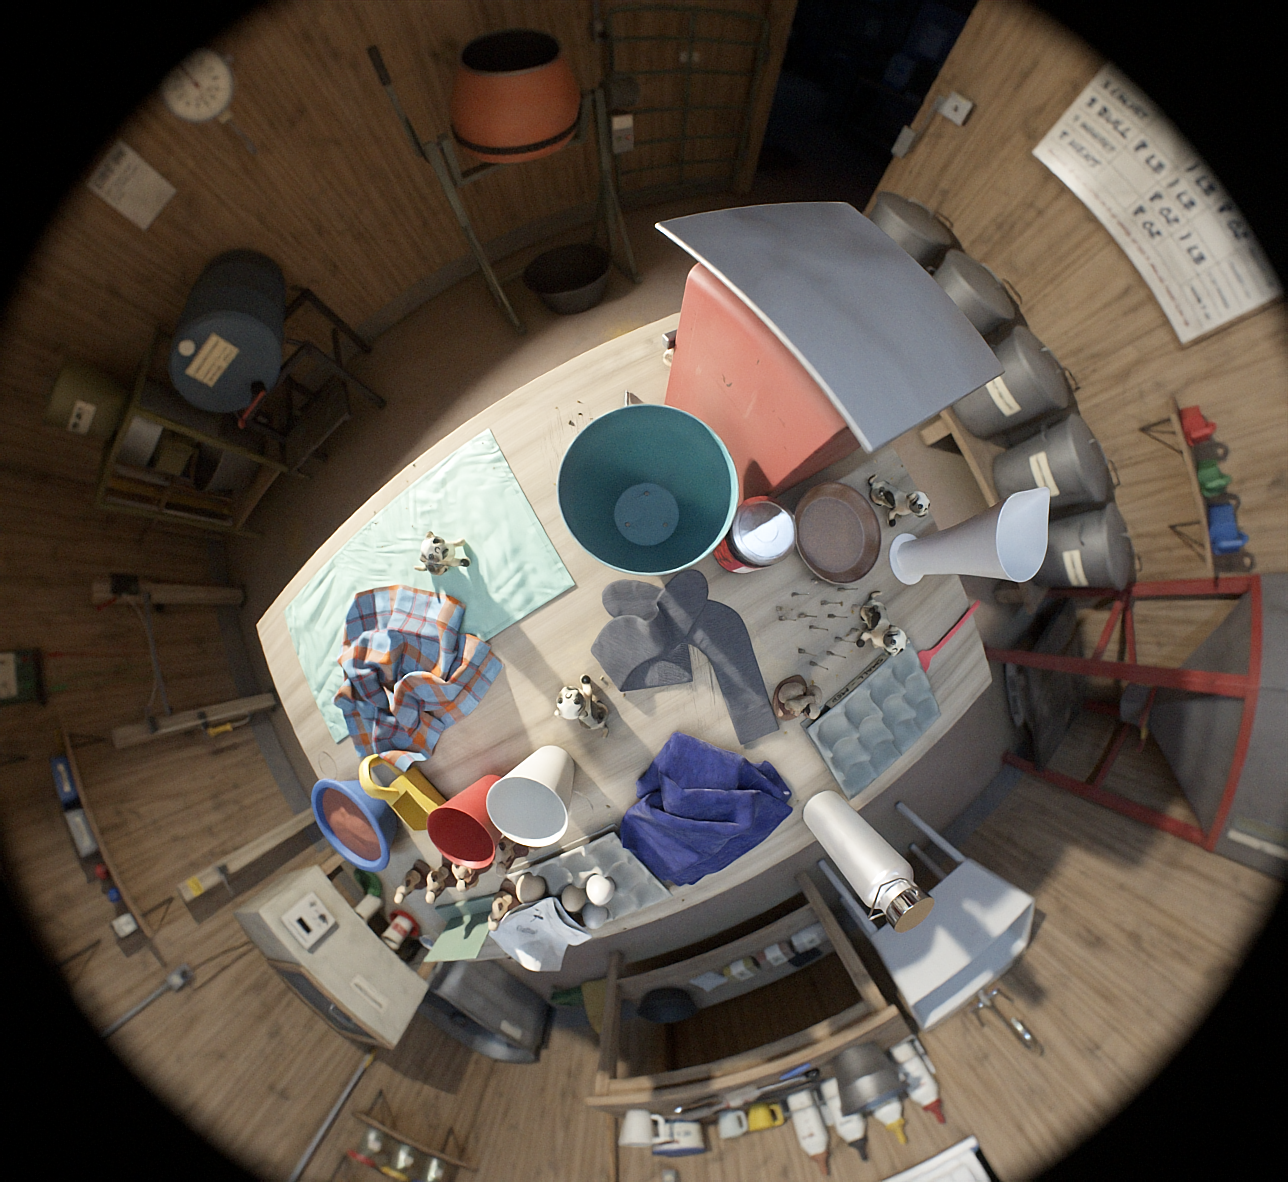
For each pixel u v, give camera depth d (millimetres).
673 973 982
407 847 411
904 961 516
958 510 1282
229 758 859
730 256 167
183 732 649
